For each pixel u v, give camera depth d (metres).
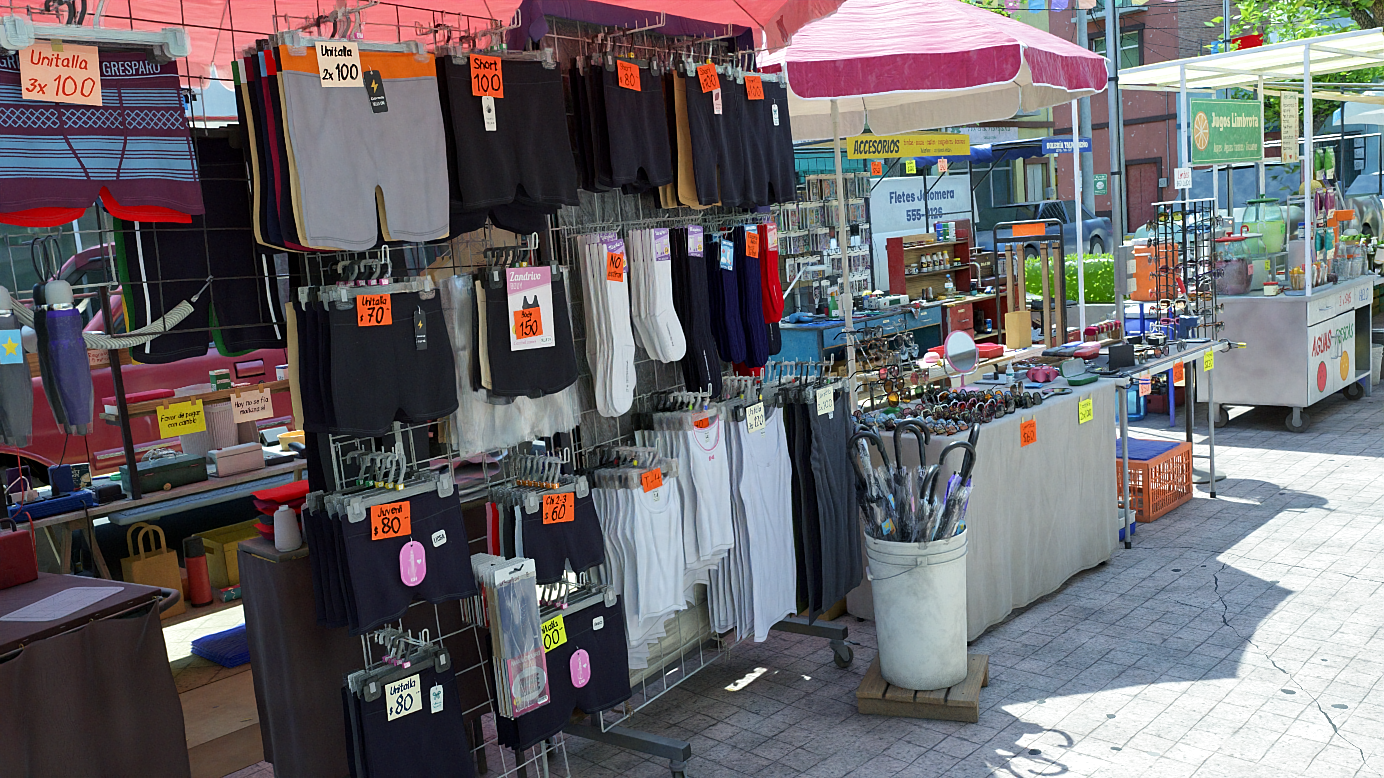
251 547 2.710
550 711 2.735
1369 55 7.020
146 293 2.204
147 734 2.717
